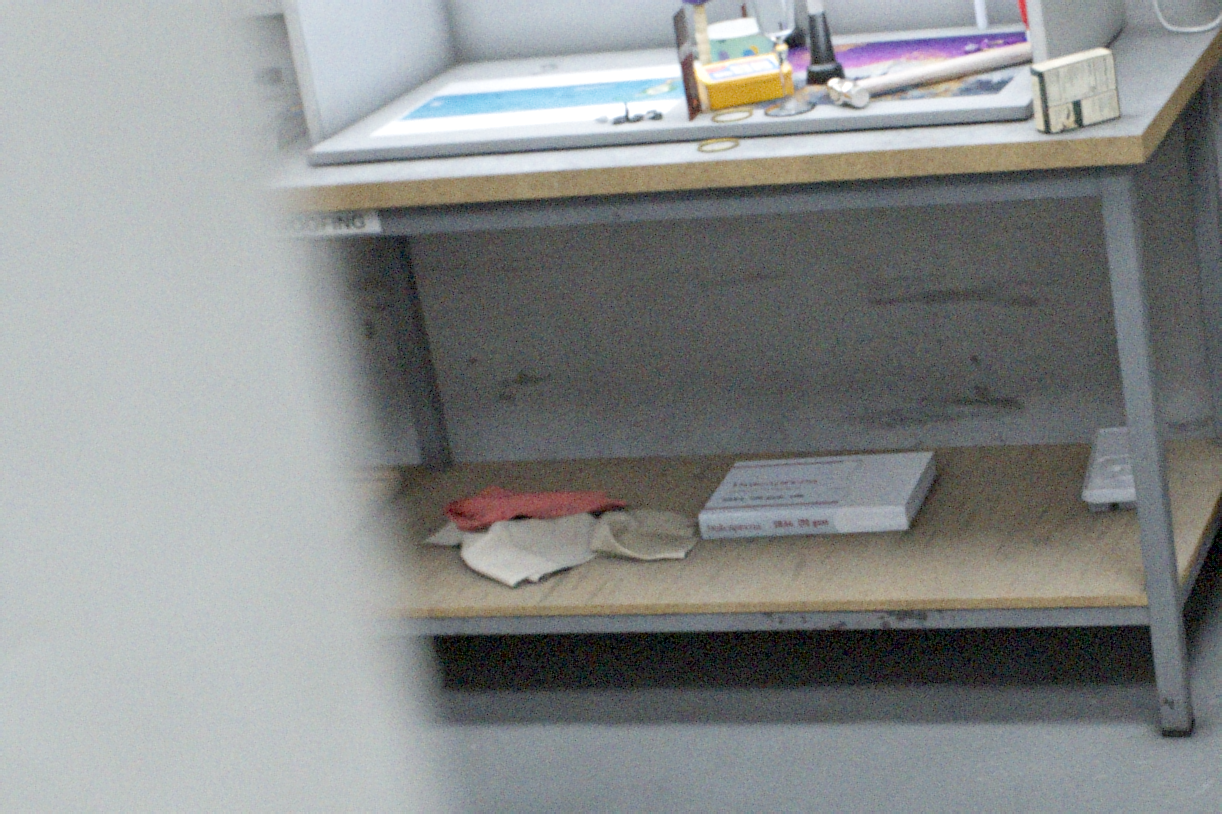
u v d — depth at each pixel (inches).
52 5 8.03
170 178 8.63
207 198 8.84
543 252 183.29
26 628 7.86
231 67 8.99
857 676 168.51
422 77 170.79
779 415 184.10
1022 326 177.82
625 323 183.98
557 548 169.68
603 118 154.02
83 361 8.16
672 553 165.83
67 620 8.05
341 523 9.64
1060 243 175.07
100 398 8.24
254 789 9.04
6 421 7.79
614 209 151.08
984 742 158.12
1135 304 146.44
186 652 8.67
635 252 181.81
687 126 151.04
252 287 9.09
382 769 9.88
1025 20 158.70
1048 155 143.06
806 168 146.28
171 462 8.61
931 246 177.07
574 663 175.33
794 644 174.08
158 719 8.50
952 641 171.69
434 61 172.38
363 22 163.61
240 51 9.04
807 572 161.65
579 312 184.41
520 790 159.30
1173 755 153.86
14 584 7.81
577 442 188.26
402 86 168.24
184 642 8.66
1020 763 155.14
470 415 189.29
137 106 8.45
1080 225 174.31
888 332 180.04
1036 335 177.85
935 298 178.39
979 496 169.76
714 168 147.43
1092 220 174.00
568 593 162.95
